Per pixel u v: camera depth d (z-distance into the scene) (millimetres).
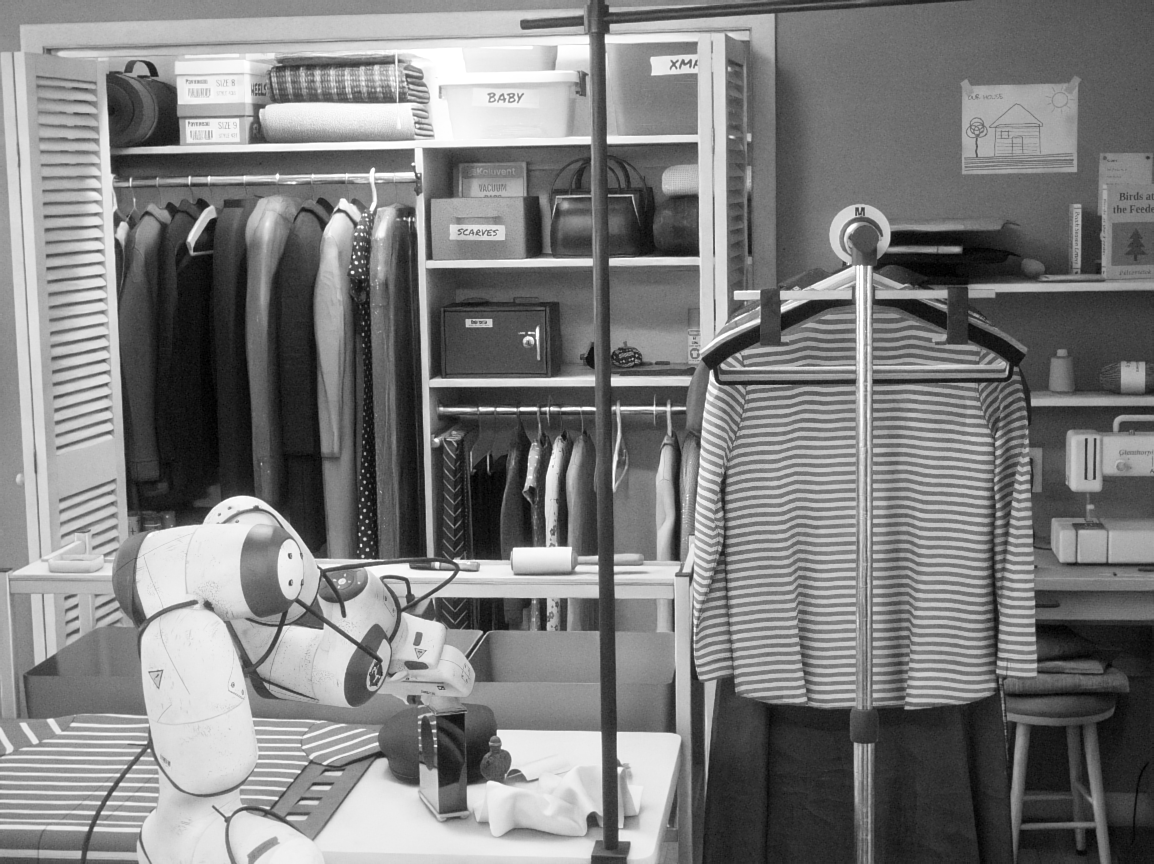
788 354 2978
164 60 5799
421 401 5475
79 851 2740
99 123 5038
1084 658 4474
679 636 3272
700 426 3122
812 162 4821
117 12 4983
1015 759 4486
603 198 2557
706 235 4493
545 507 5267
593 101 2542
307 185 5796
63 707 3434
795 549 3036
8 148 4666
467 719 3045
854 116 4795
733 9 2423
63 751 3175
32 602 4810
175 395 5321
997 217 4785
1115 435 4509
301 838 2122
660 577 3314
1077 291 4785
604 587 2624
